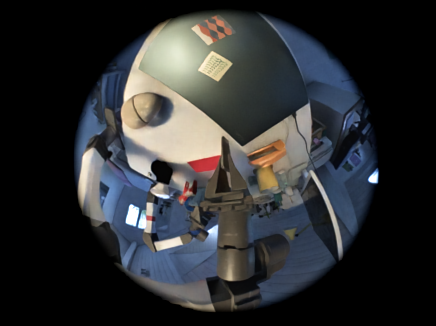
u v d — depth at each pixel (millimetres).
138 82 66
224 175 155
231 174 121
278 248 66
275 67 68
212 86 102
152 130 169
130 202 1719
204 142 220
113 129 106
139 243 1053
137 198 2051
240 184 104
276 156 203
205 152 249
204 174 349
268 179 260
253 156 259
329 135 458
